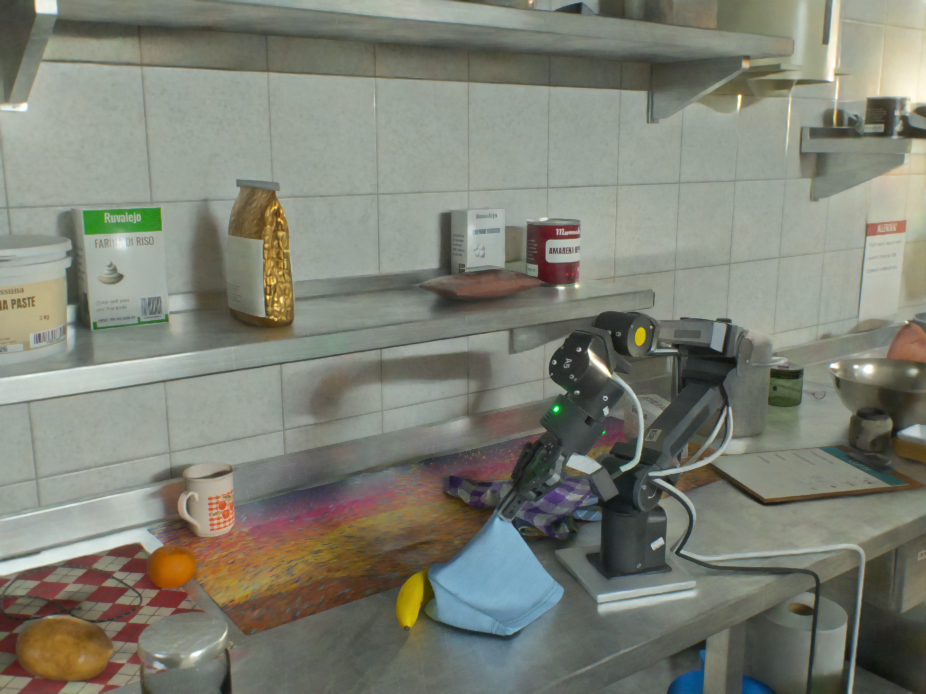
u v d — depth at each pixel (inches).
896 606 62.02
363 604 47.18
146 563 51.70
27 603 47.20
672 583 48.47
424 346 68.79
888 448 71.37
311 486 63.42
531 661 41.99
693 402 52.57
